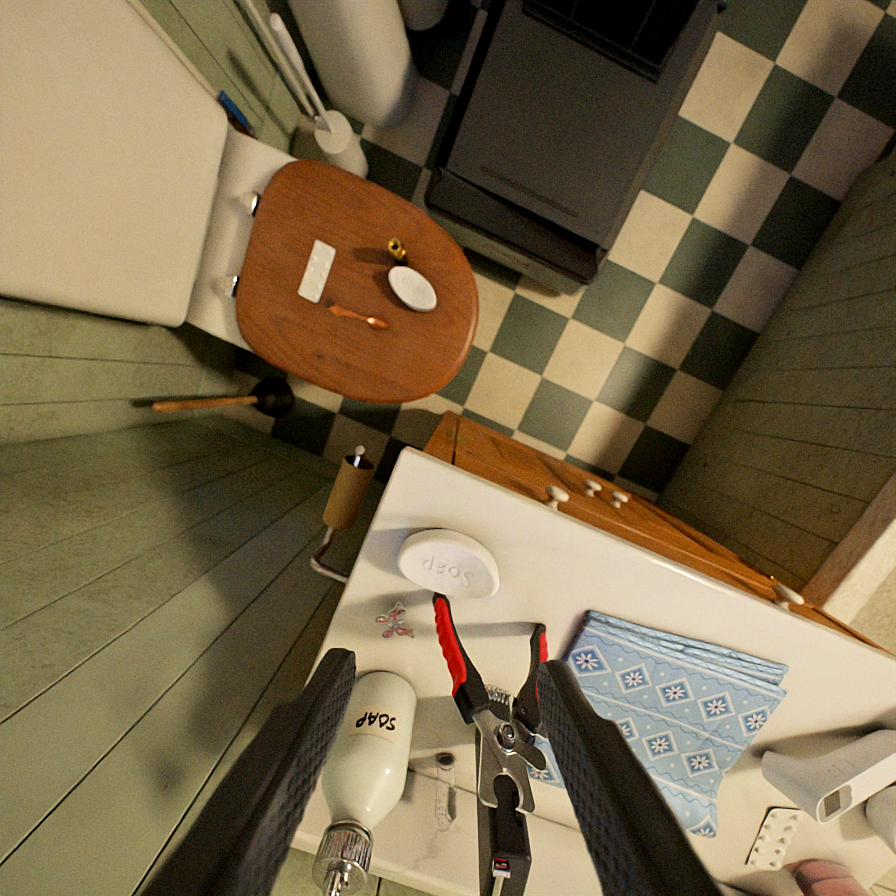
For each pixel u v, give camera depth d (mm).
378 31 687
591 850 83
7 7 303
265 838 69
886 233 736
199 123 498
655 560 293
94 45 364
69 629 367
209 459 813
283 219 548
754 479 792
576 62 634
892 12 810
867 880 375
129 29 385
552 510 297
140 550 497
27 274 388
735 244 934
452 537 274
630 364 1016
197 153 513
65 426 659
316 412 1079
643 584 298
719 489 873
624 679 309
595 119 653
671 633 307
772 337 936
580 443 1077
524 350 1016
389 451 1102
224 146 568
